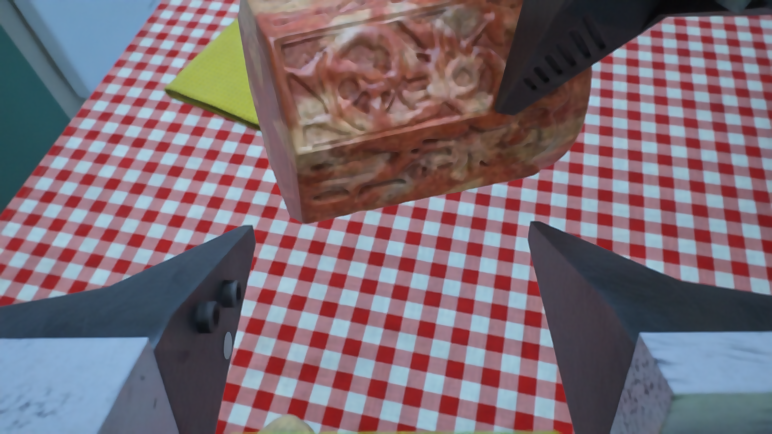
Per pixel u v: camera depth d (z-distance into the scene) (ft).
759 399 0.228
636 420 0.262
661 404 0.237
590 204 1.541
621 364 0.277
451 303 1.387
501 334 1.336
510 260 1.450
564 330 0.367
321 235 1.518
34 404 0.227
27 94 2.948
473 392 1.260
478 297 1.394
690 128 1.685
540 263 0.424
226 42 1.947
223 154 1.701
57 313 0.292
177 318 0.295
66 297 0.313
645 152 1.638
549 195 1.564
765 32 1.921
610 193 1.559
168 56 1.976
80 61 4.712
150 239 1.533
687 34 1.931
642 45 1.908
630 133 1.683
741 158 1.611
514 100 0.477
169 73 1.924
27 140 2.993
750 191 1.544
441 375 1.285
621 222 1.503
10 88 2.836
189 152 1.711
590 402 0.321
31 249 1.530
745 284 1.385
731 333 0.256
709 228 1.481
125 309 0.295
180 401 0.298
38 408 0.226
